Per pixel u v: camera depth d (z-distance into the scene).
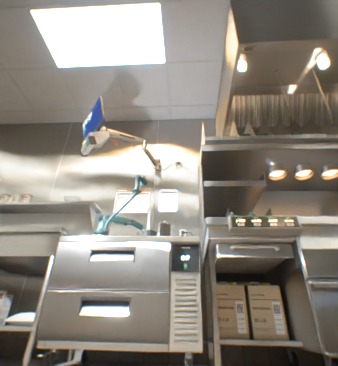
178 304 1.576
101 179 3.037
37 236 1.918
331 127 2.894
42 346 1.505
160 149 3.213
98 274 1.642
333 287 1.413
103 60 2.717
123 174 3.054
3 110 3.388
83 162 3.182
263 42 1.836
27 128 3.542
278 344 1.552
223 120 2.639
